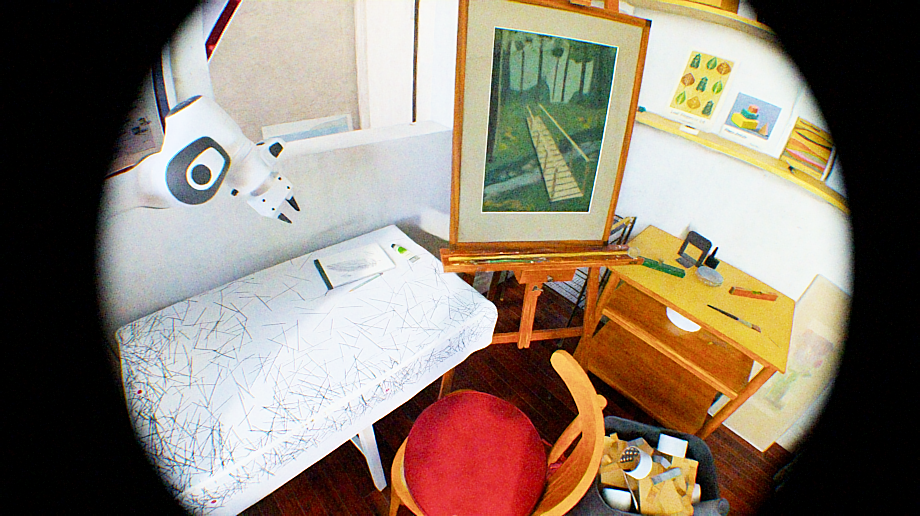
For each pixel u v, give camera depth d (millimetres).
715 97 1191
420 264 1077
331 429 691
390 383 766
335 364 753
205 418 603
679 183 1461
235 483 557
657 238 1473
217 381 672
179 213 786
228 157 498
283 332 803
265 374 706
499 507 779
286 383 697
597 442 659
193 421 593
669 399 1440
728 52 1119
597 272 1280
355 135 1138
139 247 744
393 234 1198
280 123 1614
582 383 777
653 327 1317
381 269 1020
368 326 852
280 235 1032
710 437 1478
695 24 1160
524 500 803
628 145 1054
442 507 767
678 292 1171
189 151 438
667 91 1349
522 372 1699
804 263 1180
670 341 1263
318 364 746
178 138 433
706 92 1209
